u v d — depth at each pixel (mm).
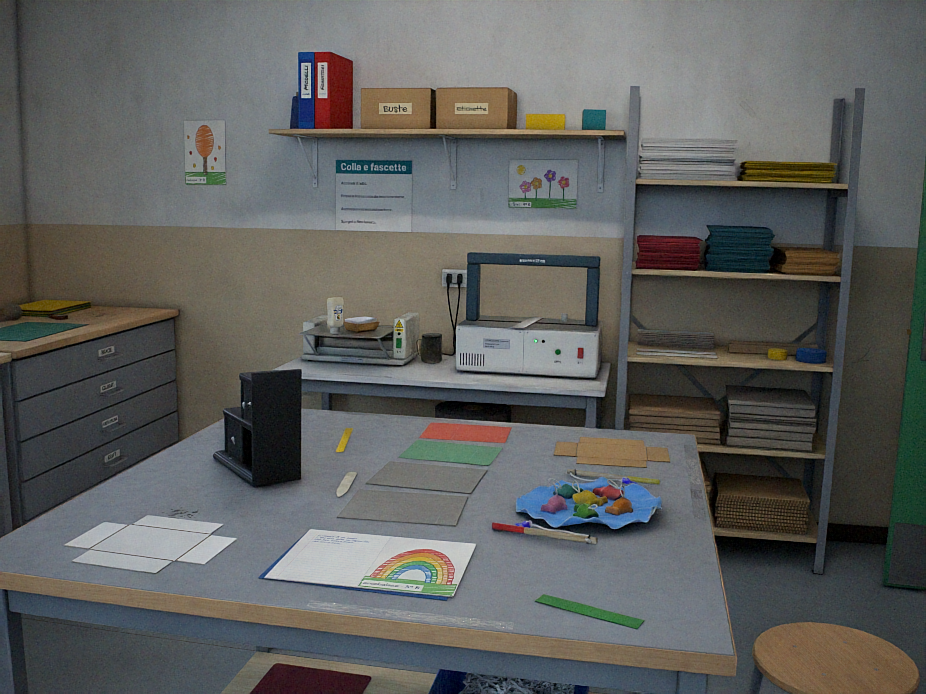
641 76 3828
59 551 1481
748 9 3700
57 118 4394
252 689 2360
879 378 3836
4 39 4272
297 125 3988
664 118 3838
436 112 3759
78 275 4509
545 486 1841
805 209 3786
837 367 3477
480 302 4127
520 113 3954
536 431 2292
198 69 4210
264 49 4131
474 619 1281
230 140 4236
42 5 4312
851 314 3817
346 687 2378
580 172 3945
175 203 4343
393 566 1449
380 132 3786
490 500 1777
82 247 4479
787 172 3421
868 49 3633
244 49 4150
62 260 4514
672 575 1438
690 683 1235
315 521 1647
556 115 3734
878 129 3677
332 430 2267
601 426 4111
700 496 1818
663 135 3851
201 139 4260
